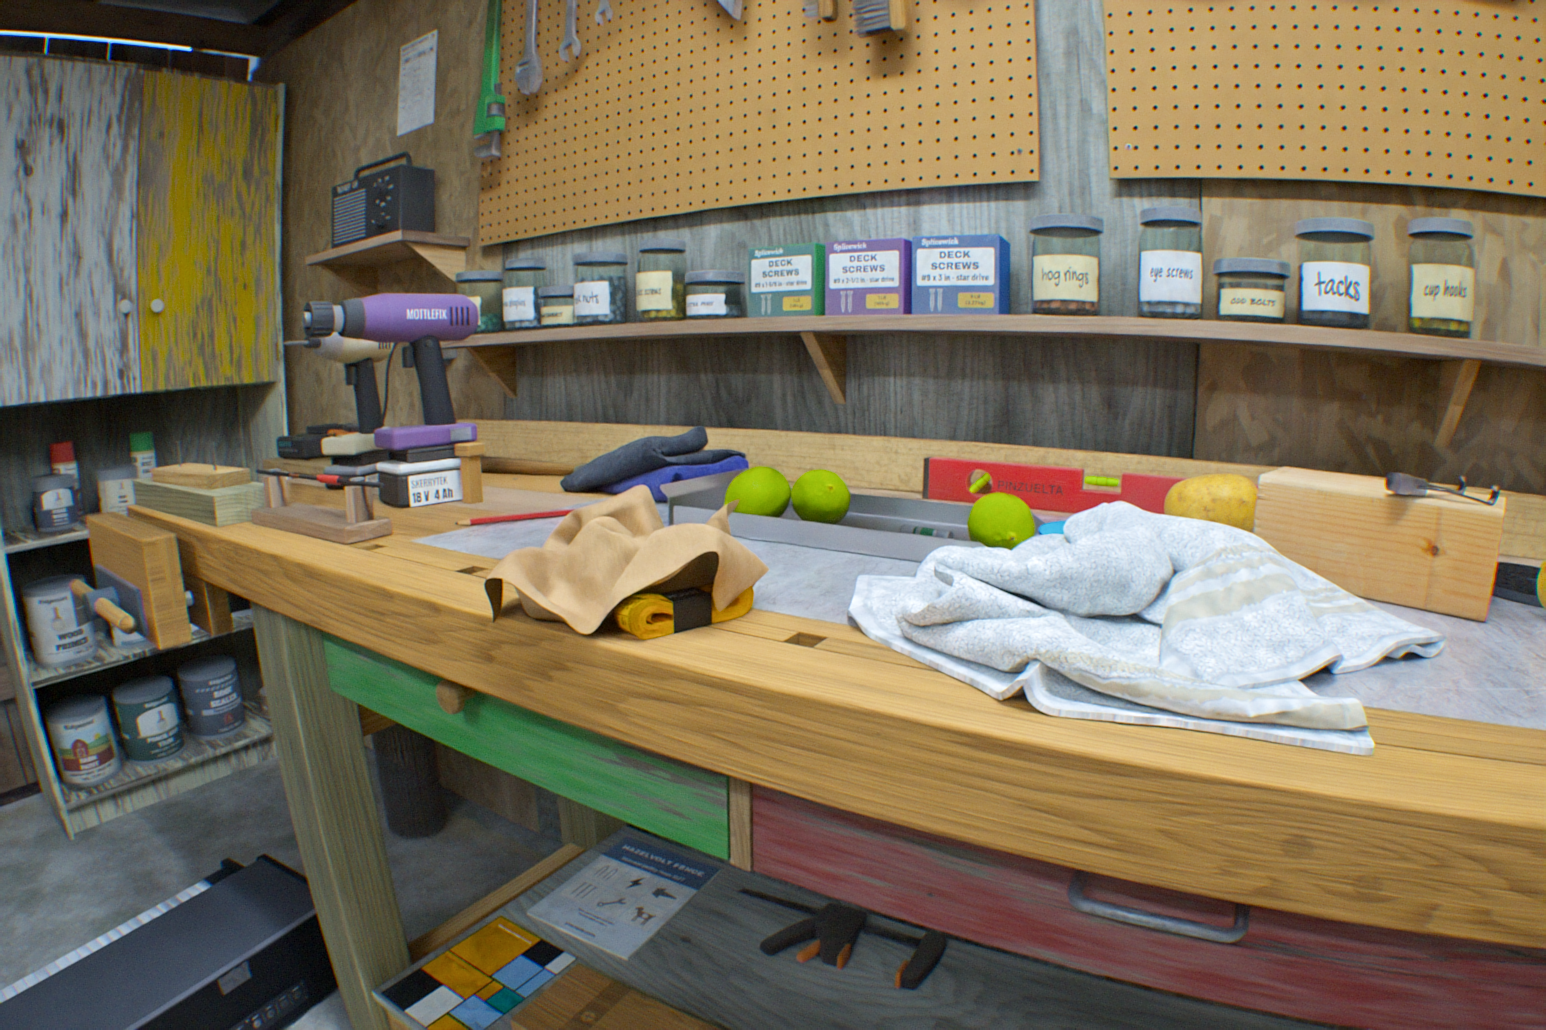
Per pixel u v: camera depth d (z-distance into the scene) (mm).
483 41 1418
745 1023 954
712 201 1189
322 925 975
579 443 1364
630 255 1315
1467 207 690
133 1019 847
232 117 1669
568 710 515
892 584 603
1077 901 420
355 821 942
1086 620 463
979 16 928
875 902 536
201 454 1999
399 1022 968
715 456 1029
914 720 385
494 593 524
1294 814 295
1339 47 712
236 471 907
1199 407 908
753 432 1179
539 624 522
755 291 1091
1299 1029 837
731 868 1309
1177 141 839
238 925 1097
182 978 952
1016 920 481
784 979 1039
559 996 967
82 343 1456
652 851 1345
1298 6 724
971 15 933
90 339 1471
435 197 1557
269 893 1193
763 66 1101
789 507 940
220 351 1765
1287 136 770
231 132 1676
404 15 1537
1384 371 781
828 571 658
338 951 966
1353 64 709
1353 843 282
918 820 393
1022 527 652
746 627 521
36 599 1462
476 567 674
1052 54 911
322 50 1726
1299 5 723
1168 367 919
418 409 1689
